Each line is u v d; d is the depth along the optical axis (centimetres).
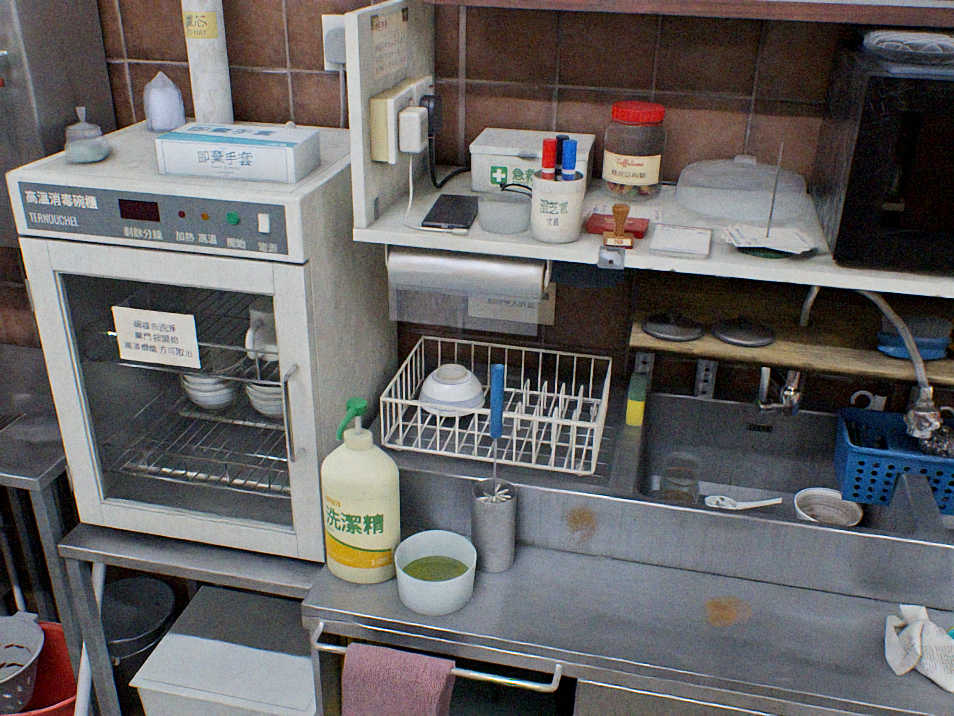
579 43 144.6
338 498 127.1
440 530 144.5
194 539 150.5
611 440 150.2
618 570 137.0
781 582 134.7
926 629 119.2
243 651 180.5
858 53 120.4
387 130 122.9
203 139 126.7
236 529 147.5
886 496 145.1
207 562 149.0
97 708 177.5
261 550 148.3
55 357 140.2
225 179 127.1
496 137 145.2
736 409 162.1
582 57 145.5
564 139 120.1
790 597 132.4
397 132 123.6
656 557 137.7
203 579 148.2
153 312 132.5
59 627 199.4
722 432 164.5
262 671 176.0
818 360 128.3
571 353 155.5
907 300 148.8
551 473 141.1
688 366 164.5
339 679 147.0
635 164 137.9
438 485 140.7
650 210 136.6
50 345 139.4
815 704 116.8
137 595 218.7
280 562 149.3
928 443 144.1
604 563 138.4
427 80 135.1
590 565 137.9
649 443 167.4
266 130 132.4
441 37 148.9
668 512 133.7
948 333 128.0
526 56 147.3
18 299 191.1
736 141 145.9
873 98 106.1
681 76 143.4
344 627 129.2
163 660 178.0
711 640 124.3
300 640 183.5
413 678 122.4
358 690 125.8
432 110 132.1
